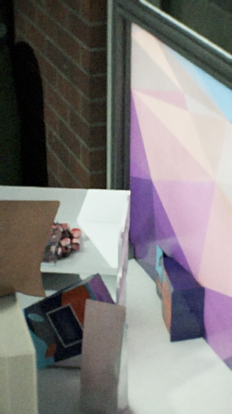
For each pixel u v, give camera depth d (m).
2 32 3.445
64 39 3.252
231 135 2.286
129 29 2.705
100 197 2.677
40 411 2.329
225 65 2.185
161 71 2.577
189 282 2.545
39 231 2.150
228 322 2.444
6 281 2.132
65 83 3.307
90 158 3.191
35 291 2.161
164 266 2.616
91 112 3.131
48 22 3.383
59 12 3.260
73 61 3.201
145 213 2.819
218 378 2.443
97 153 3.192
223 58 2.230
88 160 3.205
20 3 3.659
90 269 2.474
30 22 3.576
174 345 2.565
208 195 2.441
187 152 2.511
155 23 2.463
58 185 3.542
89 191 2.672
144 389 2.405
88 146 3.185
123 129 2.827
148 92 2.673
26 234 2.130
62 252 2.530
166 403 2.358
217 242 2.435
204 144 2.418
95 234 2.647
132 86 2.765
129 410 2.335
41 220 2.137
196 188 2.496
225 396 2.381
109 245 2.597
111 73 2.776
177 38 2.365
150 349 2.550
